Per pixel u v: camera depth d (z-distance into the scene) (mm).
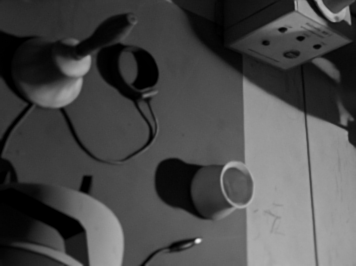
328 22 905
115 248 235
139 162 733
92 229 229
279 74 1015
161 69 813
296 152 977
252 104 935
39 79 642
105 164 696
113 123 724
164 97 800
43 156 642
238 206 755
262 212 869
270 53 961
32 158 632
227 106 886
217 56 908
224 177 821
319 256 931
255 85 957
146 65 795
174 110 805
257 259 829
